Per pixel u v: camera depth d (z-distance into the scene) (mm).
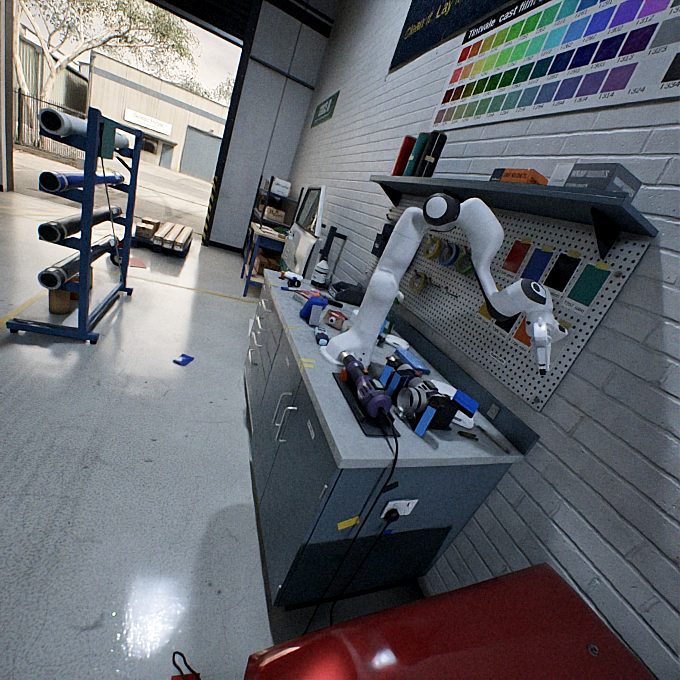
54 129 1510
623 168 805
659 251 841
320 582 1102
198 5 4370
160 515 1334
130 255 4133
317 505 876
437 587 1358
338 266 2999
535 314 998
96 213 2293
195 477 1574
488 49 1576
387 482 852
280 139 5759
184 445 1727
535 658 538
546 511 1013
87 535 1151
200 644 992
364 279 2477
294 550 975
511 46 1433
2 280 2478
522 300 984
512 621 601
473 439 1081
